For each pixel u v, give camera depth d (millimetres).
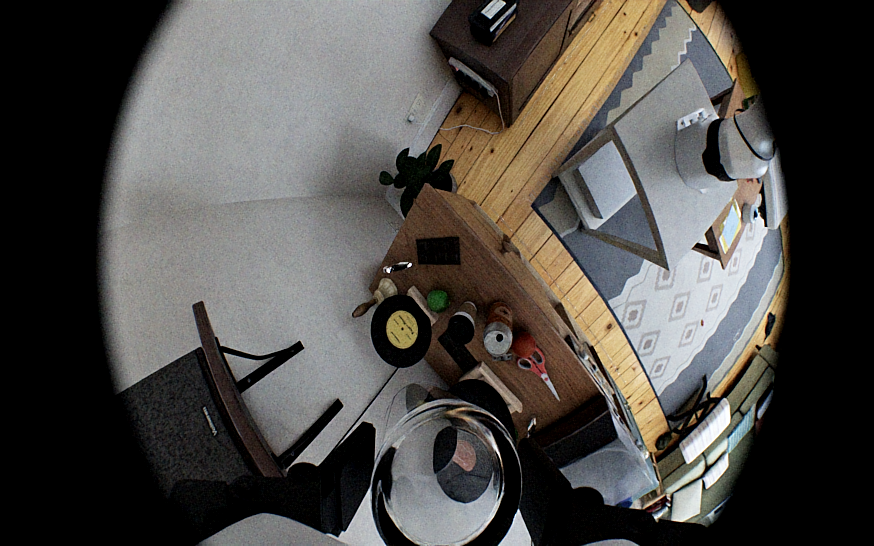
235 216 401
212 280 270
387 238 965
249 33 184
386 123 836
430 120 1069
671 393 802
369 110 703
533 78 697
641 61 561
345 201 908
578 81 803
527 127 999
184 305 184
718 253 340
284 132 459
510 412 499
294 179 608
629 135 286
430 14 540
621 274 930
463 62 682
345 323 512
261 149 419
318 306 481
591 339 1084
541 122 960
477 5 493
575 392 422
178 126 142
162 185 152
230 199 398
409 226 514
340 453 51
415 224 505
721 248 320
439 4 522
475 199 1219
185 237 233
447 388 606
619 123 291
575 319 1110
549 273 1129
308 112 490
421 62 714
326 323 468
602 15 581
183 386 69
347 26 381
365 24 416
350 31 401
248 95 286
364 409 393
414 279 543
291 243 529
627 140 291
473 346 515
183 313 176
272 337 336
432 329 556
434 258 496
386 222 1064
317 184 729
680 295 733
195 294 218
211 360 108
